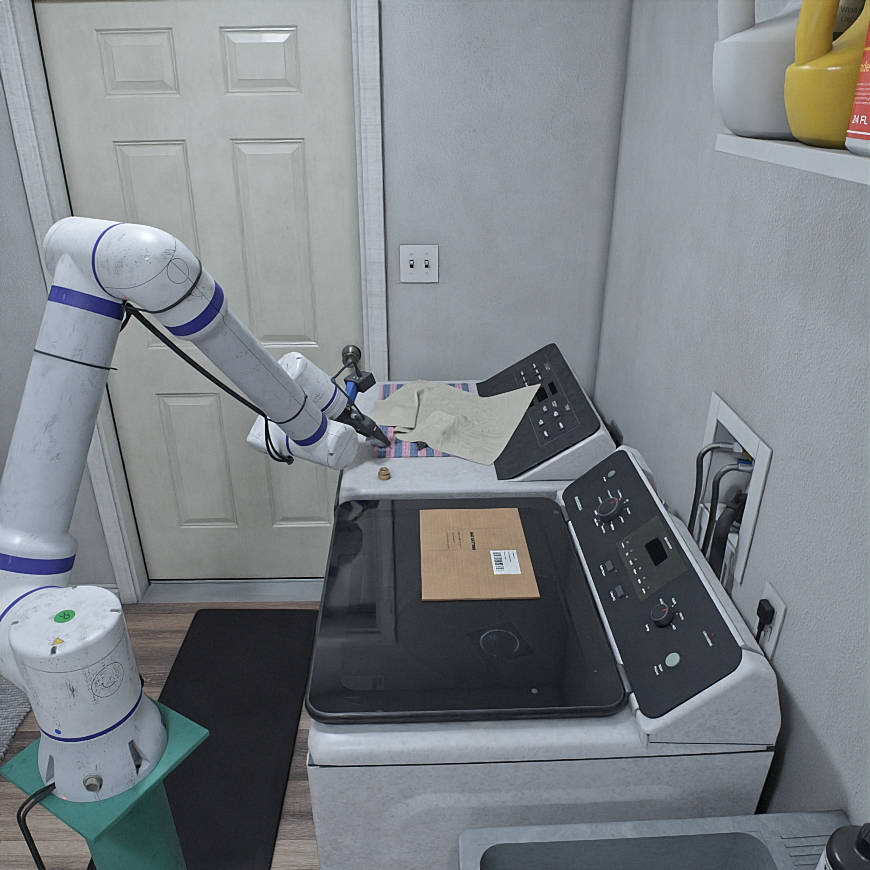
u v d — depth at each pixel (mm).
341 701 1063
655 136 1754
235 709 2238
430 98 1993
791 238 1131
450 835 1096
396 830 1087
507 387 2114
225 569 2789
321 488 2649
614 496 1469
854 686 976
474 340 2311
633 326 1966
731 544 1377
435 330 2292
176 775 2016
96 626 1023
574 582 1319
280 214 2211
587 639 1183
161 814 1221
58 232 1130
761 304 1237
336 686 1089
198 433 2530
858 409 965
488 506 1557
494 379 2215
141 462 2572
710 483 1484
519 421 1897
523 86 1987
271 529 2715
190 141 2108
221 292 1167
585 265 2215
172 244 1068
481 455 1809
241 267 2278
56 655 977
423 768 1035
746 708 1006
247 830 1863
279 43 2003
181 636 2552
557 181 2103
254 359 1269
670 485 1698
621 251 2064
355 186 2182
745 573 1311
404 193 2104
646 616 1176
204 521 2697
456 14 1902
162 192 2170
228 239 2238
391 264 2195
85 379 1130
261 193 2182
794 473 1136
